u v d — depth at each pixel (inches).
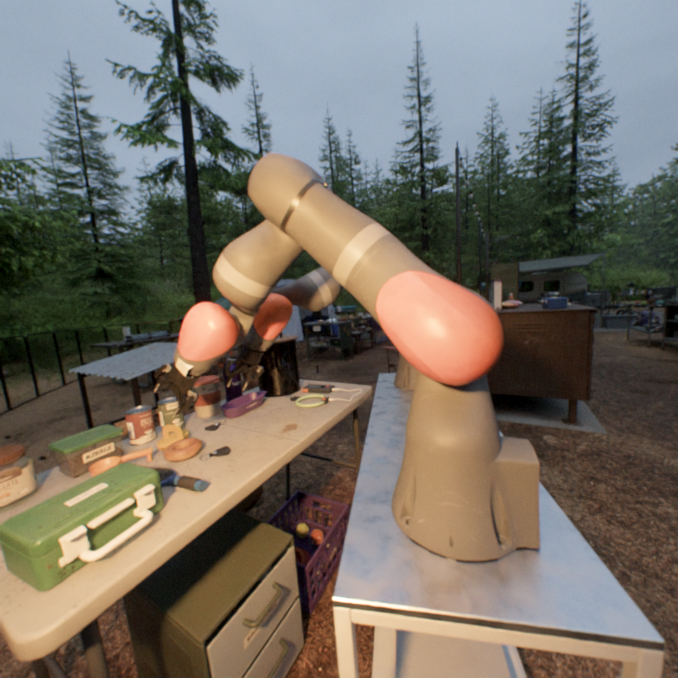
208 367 29.82
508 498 19.15
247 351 38.36
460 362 16.26
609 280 580.93
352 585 17.25
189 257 737.37
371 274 19.50
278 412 45.80
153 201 811.47
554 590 16.15
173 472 29.63
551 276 366.59
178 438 36.58
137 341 181.05
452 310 16.38
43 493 28.60
